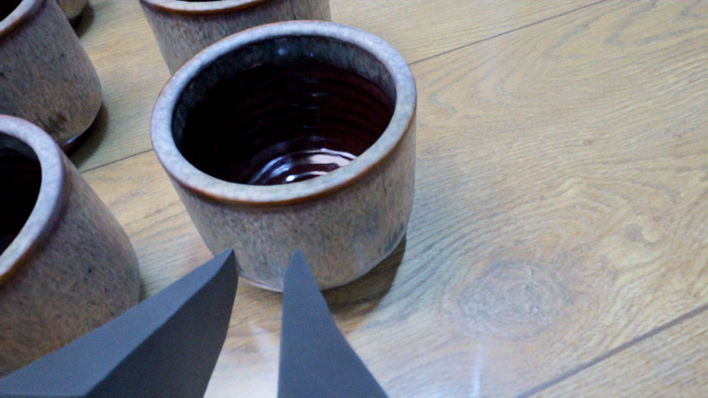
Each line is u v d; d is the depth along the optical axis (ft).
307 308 0.310
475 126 0.790
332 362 0.255
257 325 0.608
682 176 0.700
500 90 0.838
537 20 0.953
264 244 0.477
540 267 0.628
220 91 0.596
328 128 0.697
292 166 0.705
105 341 0.278
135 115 0.867
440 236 0.668
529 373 0.549
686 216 0.659
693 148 0.730
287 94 0.652
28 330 0.433
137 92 0.906
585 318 0.583
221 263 0.379
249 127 0.666
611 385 0.535
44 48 0.679
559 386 0.538
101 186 0.769
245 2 0.622
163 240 0.697
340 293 0.626
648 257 0.626
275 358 0.581
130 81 0.928
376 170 0.444
